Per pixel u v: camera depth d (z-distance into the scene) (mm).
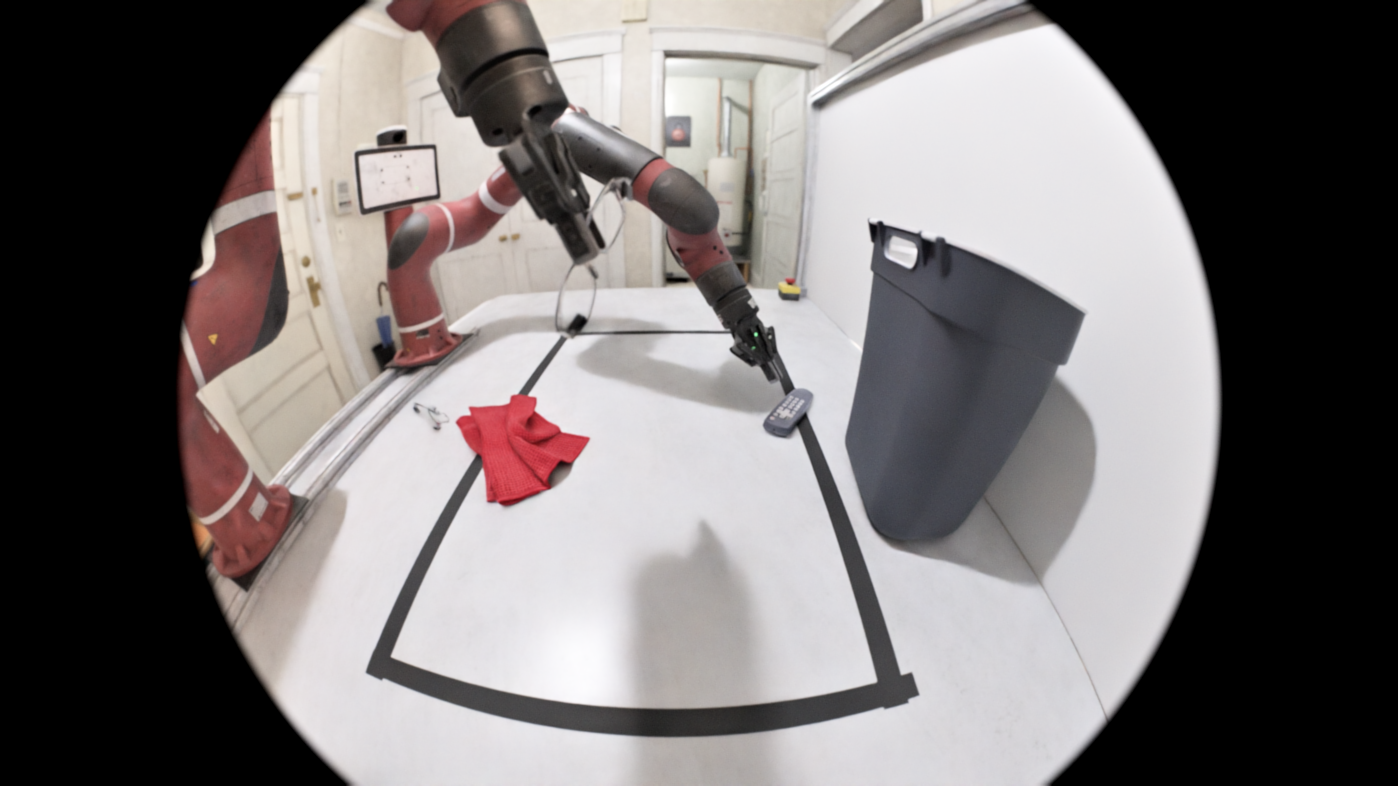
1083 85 155
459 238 717
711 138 3878
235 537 208
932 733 200
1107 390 244
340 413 567
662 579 375
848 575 374
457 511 431
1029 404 263
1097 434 258
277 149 647
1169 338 153
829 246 1107
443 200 1833
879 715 230
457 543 386
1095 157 191
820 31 1362
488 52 144
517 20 141
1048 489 332
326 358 1311
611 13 1283
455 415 630
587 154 454
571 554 395
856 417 490
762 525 444
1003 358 243
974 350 250
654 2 1259
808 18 1313
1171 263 134
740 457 557
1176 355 146
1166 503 150
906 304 321
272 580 244
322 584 277
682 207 474
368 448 522
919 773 169
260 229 193
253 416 821
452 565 357
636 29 1363
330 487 417
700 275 612
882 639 300
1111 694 133
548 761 193
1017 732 167
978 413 276
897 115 589
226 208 134
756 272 4106
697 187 473
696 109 3654
